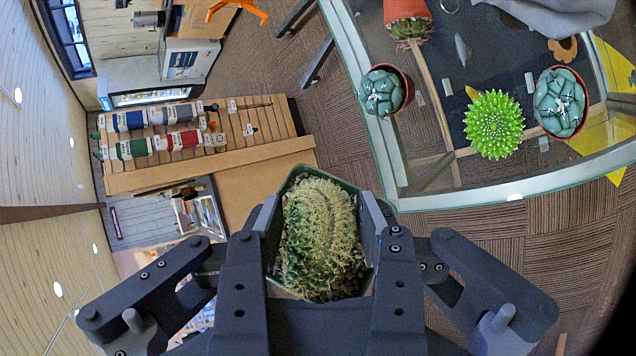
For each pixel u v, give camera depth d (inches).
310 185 5.09
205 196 64.16
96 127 185.13
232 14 99.64
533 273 20.46
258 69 96.51
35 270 42.85
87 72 133.42
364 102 11.04
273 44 84.49
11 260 31.04
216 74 139.94
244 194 60.17
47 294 43.31
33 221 54.23
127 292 1.99
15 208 36.97
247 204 59.85
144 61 138.16
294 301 2.06
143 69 136.77
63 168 104.03
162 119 50.94
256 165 64.12
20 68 55.53
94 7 81.99
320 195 4.55
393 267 2.00
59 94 109.23
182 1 80.37
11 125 49.13
